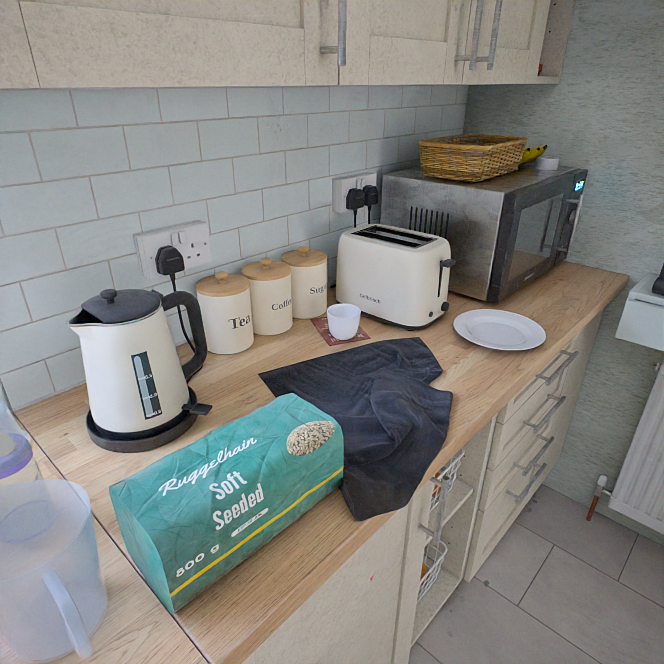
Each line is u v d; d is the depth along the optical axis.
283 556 0.588
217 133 0.964
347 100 1.196
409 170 1.371
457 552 1.331
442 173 1.230
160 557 0.466
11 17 0.426
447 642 1.373
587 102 1.364
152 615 0.523
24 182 0.748
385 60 0.790
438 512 0.848
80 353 0.904
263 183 1.088
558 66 1.363
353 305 1.089
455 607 1.464
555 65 1.367
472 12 0.921
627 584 1.531
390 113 1.331
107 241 0.873
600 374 1.603
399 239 1.114
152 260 0.912
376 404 0.827
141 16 0.502
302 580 0.560
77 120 0.774
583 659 1.332
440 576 1.372
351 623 0.835
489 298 1.225
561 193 1.298
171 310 1.019
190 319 0.828
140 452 0.752
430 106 1.455
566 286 1.358
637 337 1.288
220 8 0.568
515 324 1.122
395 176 1.294
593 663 1.323
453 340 1.076
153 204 0.914
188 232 0.949
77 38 0.467
